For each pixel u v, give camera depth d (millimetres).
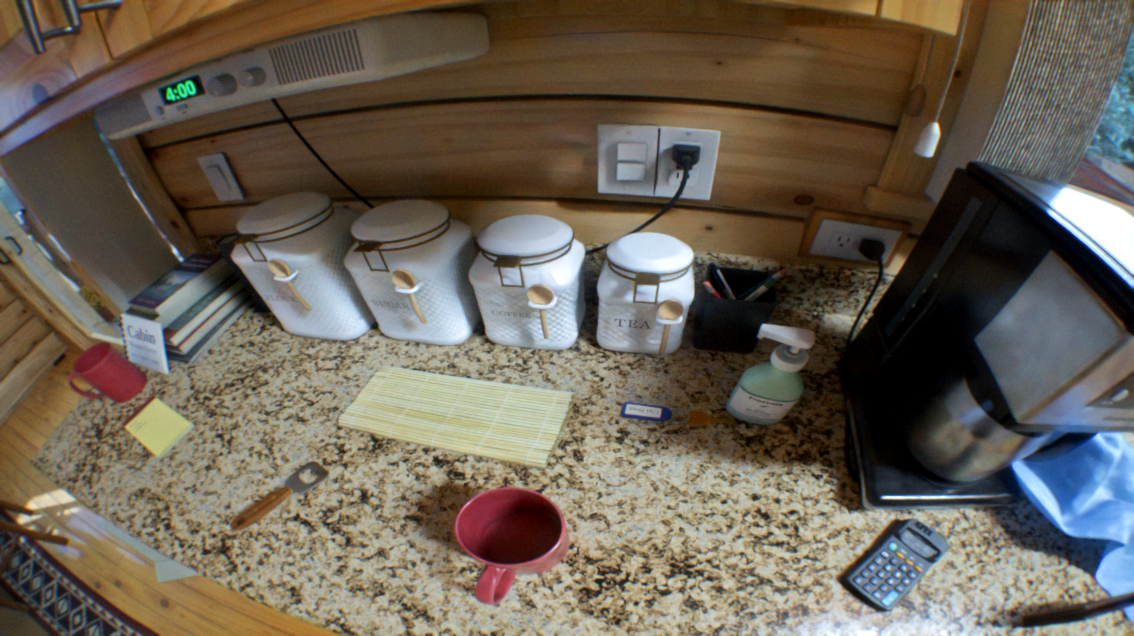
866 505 358
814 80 370
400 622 306
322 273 507
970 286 272
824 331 592
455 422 486
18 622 584
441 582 343
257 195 655
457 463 451
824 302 604
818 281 575
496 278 484
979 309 259
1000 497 323
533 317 528
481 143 517
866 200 456
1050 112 225
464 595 333
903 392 443
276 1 151
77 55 149
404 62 247
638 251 468
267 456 451
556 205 602
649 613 315
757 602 313
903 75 329
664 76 409
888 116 386
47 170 467
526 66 421
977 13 224
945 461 328
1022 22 173
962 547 318
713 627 298
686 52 375
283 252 469
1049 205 196
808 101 400
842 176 458
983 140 281
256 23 162
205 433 473
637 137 469
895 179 420
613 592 334
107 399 513
